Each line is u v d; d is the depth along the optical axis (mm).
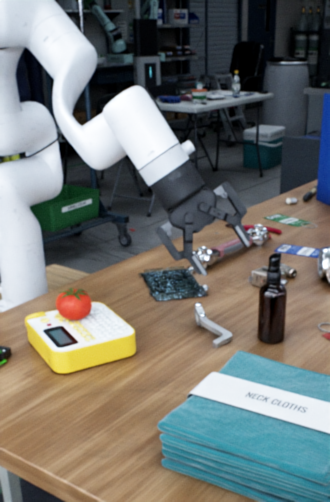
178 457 755
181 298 1232
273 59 6934
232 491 726
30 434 830
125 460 779
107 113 948
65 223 3912
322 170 1840
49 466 770
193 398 792
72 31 1051
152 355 1023
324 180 1837
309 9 11152
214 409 768
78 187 4183
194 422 744
